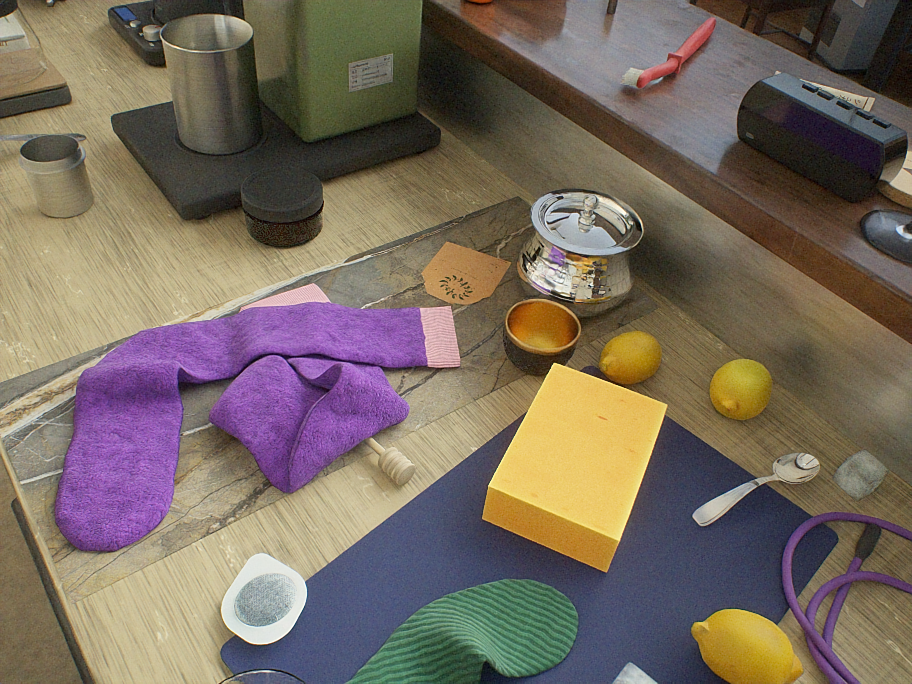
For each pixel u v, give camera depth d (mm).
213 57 828
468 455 670
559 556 602
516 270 856
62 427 654
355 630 547
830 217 690
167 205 888
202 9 1132
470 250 873
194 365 704
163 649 530
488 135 993
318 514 616
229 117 879
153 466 624
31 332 729
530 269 783
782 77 743
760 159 753
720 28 982
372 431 651
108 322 747
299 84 886
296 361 691
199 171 882
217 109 868
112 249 825
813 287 694
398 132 981
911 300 617
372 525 613
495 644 540
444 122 1061
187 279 801
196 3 1126
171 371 659
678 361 776
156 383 658
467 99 1001
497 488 592
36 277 784
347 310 768
